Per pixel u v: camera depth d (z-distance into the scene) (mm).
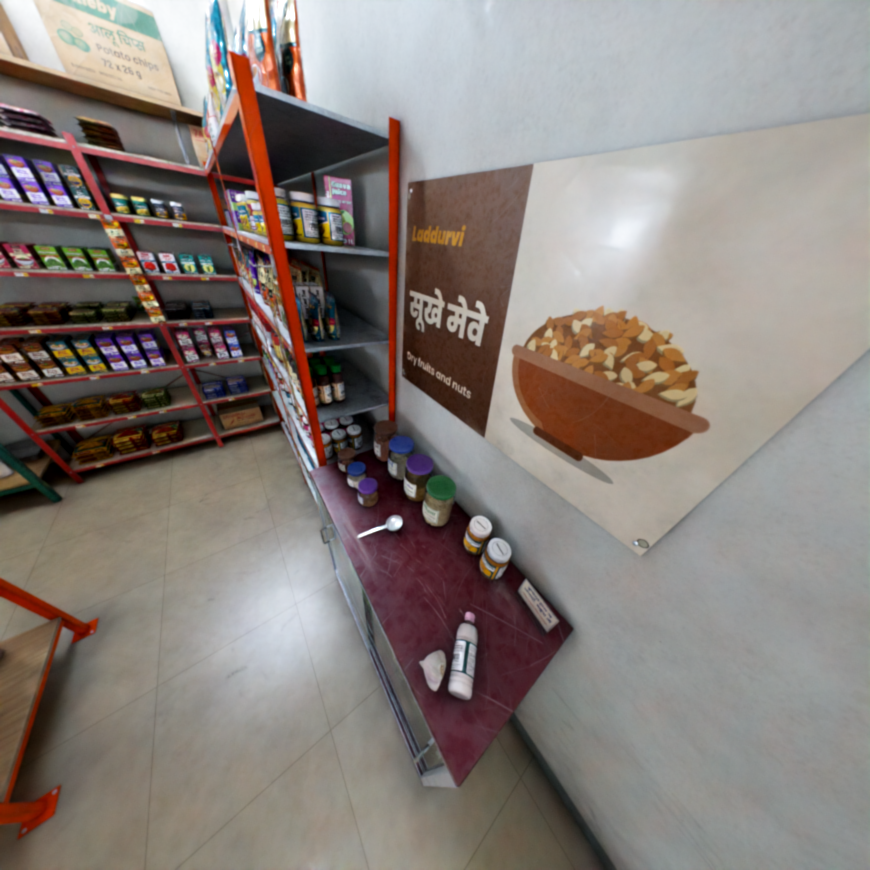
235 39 852
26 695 1004
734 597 430
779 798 459
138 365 1882
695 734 546
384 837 950
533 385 615
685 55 320
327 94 978
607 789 816
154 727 1099
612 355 468
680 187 349
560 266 495
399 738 1143
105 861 864
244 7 728
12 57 1172
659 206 370
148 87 1400
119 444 2076
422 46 605
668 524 472
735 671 458
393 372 1152
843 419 304
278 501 2064
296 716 1164
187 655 1289
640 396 451
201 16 1542
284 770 1045
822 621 361
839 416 305
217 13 699
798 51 265
